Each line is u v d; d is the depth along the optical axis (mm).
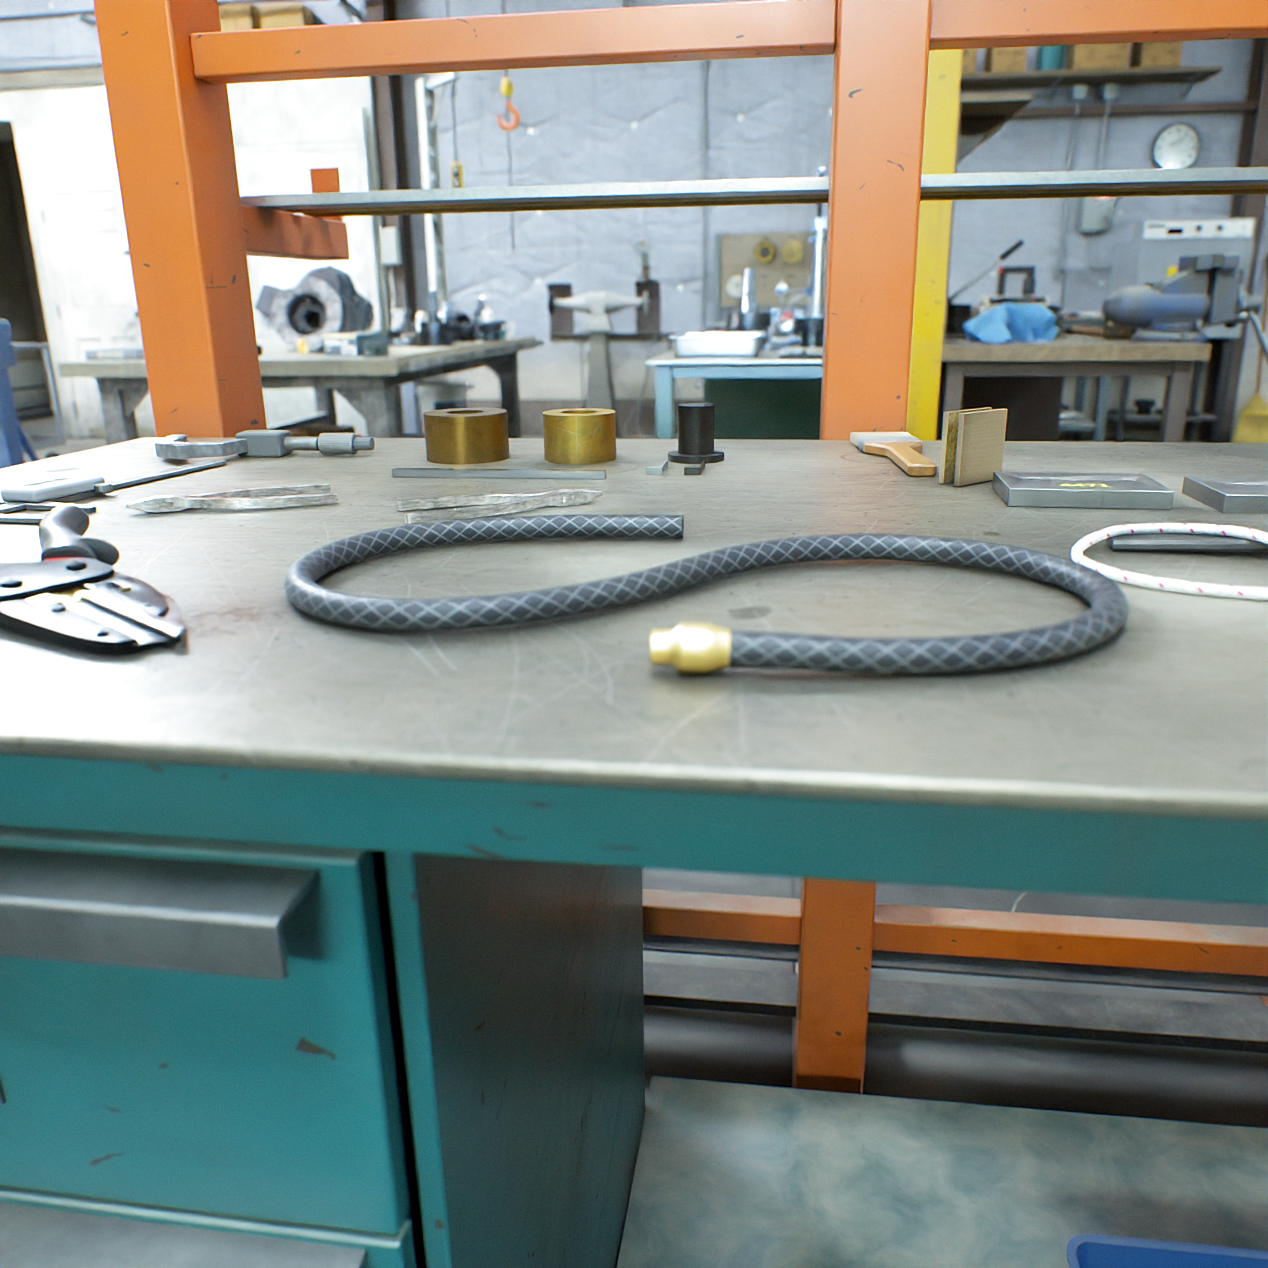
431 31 985
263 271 8020
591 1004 792
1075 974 1513
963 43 938
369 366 4235
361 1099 410
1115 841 332
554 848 362
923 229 2732
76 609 445
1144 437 7748
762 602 466
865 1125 1117
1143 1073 1435
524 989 576
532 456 917
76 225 8082
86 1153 441
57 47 8017
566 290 7735
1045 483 682
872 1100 1152
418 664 393
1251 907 1820
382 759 316
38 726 339
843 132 935
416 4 7559
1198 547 537
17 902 361
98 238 8079
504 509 658
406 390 7657
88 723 341
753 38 949
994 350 2881
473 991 478
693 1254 968
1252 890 330
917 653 366
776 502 694
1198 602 457
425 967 411
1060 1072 1440
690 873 1960
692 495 723
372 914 392
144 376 4386
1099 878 336
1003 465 834
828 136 7445
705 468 838
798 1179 1050
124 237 8004
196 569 540
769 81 7384
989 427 744
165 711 350
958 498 700
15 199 10070
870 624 433
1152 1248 897
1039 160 7291
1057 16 909
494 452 886
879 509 667
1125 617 412
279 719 342
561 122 7666
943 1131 1107
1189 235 6723
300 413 8325
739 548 507
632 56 974
